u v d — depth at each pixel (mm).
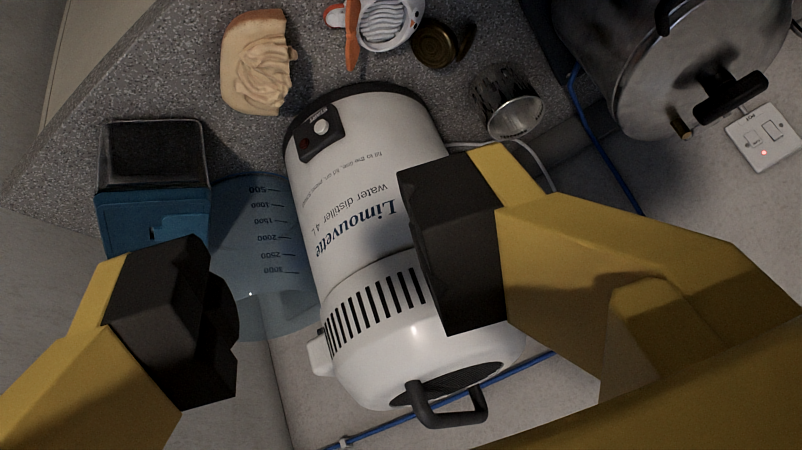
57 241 648
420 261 72
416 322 426
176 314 53
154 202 453
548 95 711
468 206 55
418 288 440
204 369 58
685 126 486
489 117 609
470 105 678
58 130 474
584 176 750
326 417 848
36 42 768
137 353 55
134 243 495
